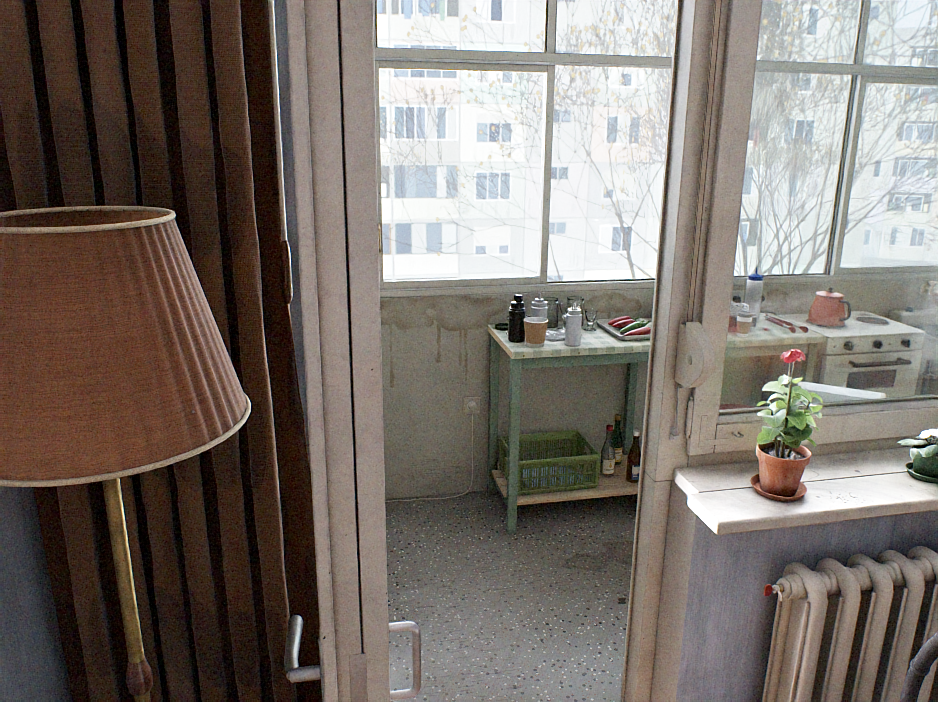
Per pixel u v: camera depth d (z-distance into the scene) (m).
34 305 0.825
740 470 1.954
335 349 0.827
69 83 1.102
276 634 1.422
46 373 0.829
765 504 1.778
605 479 3.534
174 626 1.385
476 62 3.183
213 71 1.222
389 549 3.223
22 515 1.259
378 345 0.835
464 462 3.690
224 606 1.495
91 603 1.322
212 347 0.974
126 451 0.860
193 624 1.396
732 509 1.753
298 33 0.719
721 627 1.976
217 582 1.474
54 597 1.381
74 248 0.836
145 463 0.868
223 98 1.149
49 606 1.358
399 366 3.483
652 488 1.980
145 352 0.876
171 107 1.226
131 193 1.169
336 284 0.807
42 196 1.136
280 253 1.274
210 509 1.432
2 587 1.166
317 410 0.828
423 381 3.528
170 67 1.210
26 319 0.826
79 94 1.117
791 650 1.915
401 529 3.384
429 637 2.669
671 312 1.837
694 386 1.816
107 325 0.853
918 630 1.975
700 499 1.799
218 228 1.209
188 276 0.962
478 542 3.285
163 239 0.917
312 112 0.754
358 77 0.753
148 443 0.874
